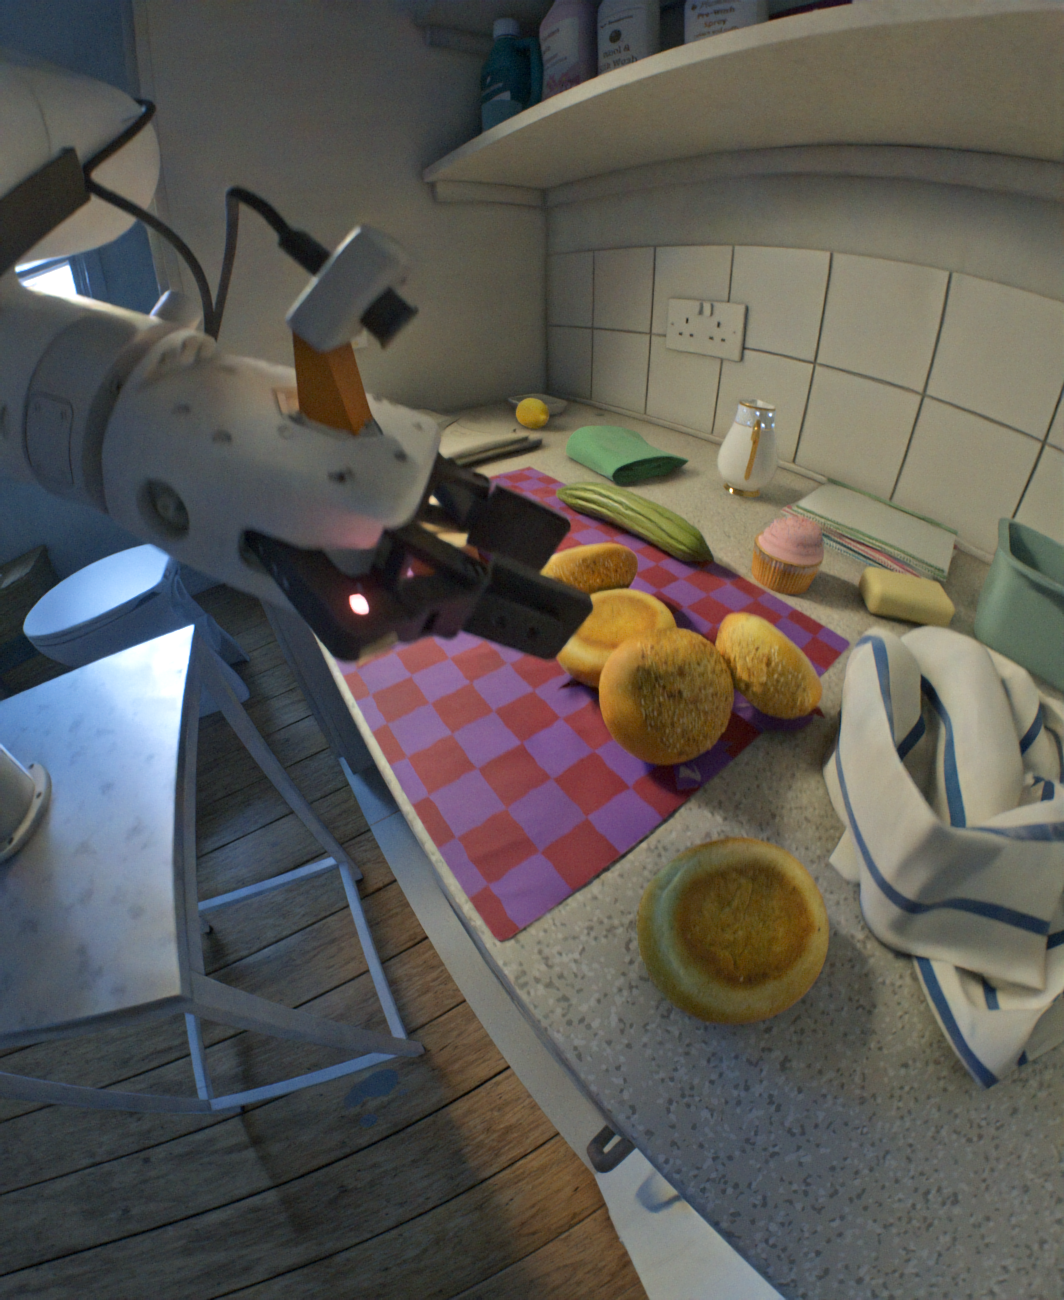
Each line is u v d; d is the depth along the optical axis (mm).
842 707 211
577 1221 458
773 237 455
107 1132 440
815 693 214
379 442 140
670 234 570
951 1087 95
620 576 300
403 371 777
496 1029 761
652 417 768
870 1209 70
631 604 280
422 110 496
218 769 1250
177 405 103
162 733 380
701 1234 212
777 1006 120
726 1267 153
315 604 113
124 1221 309
